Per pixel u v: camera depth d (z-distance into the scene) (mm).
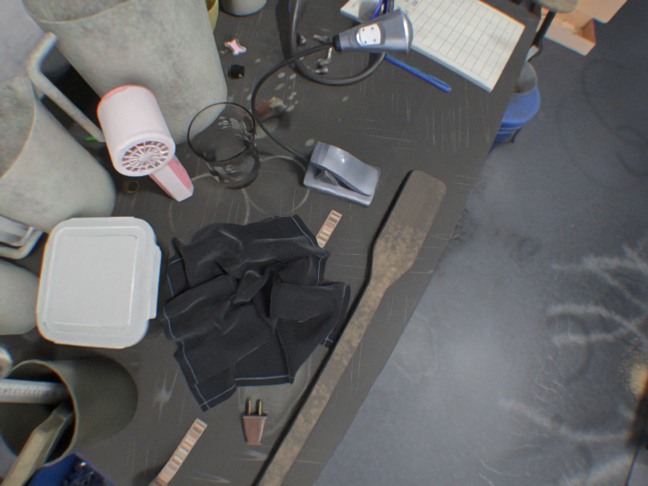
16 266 392
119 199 468
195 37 358
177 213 463
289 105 514
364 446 1104
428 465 1084
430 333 1215
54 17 323
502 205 1360
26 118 357
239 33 556
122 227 384
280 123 504
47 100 435
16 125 358
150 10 282
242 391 401
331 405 399
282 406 398
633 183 1413
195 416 391
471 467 1079
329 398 401
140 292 361
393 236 446
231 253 424
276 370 407
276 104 514
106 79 338
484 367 1181
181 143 491
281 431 389
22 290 377
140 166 341
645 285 1270
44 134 303
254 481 371
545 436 1104
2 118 338
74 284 363
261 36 554
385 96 522
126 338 347
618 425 1105
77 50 292
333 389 394
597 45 1674
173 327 402
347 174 439
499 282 1270
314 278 414
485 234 1323
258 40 551
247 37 553
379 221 464
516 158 1424
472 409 1139
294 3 509
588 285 1269
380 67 538
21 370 292
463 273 1279
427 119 512
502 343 1206
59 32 267
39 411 324
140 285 363
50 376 347
